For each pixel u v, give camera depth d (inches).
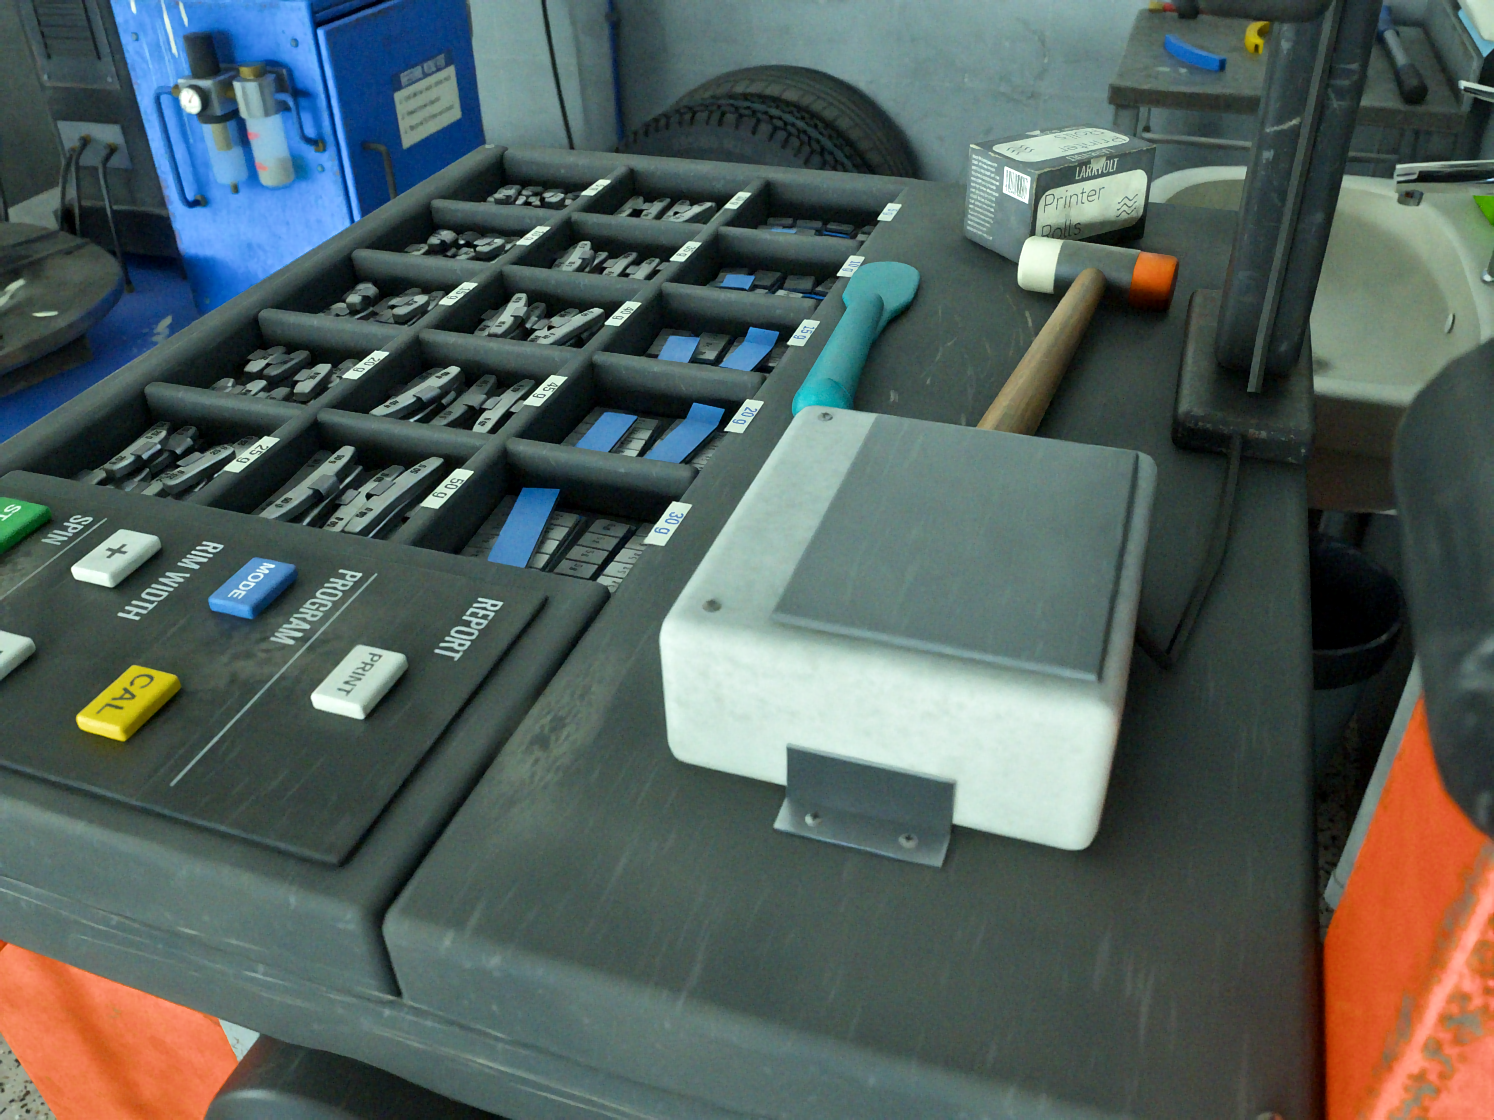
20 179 92.95
